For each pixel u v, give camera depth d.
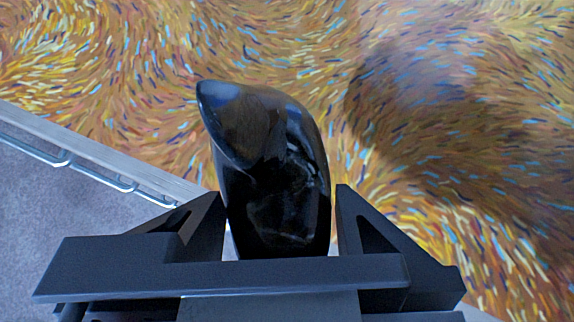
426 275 0.096
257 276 0.074
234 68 0.250
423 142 0.226
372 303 0.078
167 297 0.075
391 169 0.222
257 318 0.070
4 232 1.162
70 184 1.202
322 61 0.248
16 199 1.195
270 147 0.113
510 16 0.251
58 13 0.270
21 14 0.274
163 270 0.077
